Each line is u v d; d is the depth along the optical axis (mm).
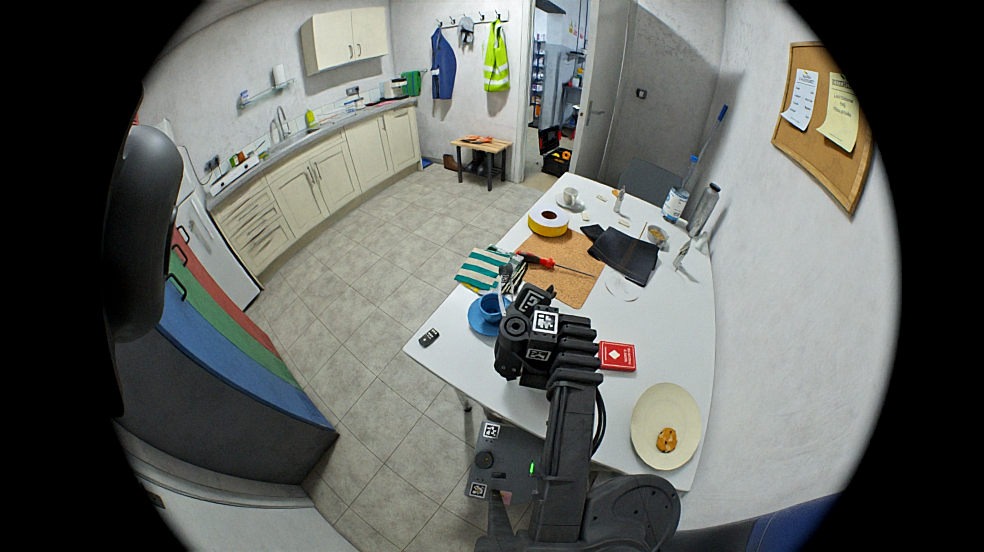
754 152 485
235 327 733
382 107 1787
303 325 1374
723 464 266
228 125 943
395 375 1218
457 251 1823
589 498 185
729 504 174
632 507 166
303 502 633
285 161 1320
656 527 142
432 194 2358
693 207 1177
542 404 476
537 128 3997
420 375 1227
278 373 885
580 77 3410
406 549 634
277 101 1250
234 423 418
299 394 927
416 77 2003
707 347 538
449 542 685
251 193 1169
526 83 1711
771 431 190
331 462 870
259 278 1526
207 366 334
